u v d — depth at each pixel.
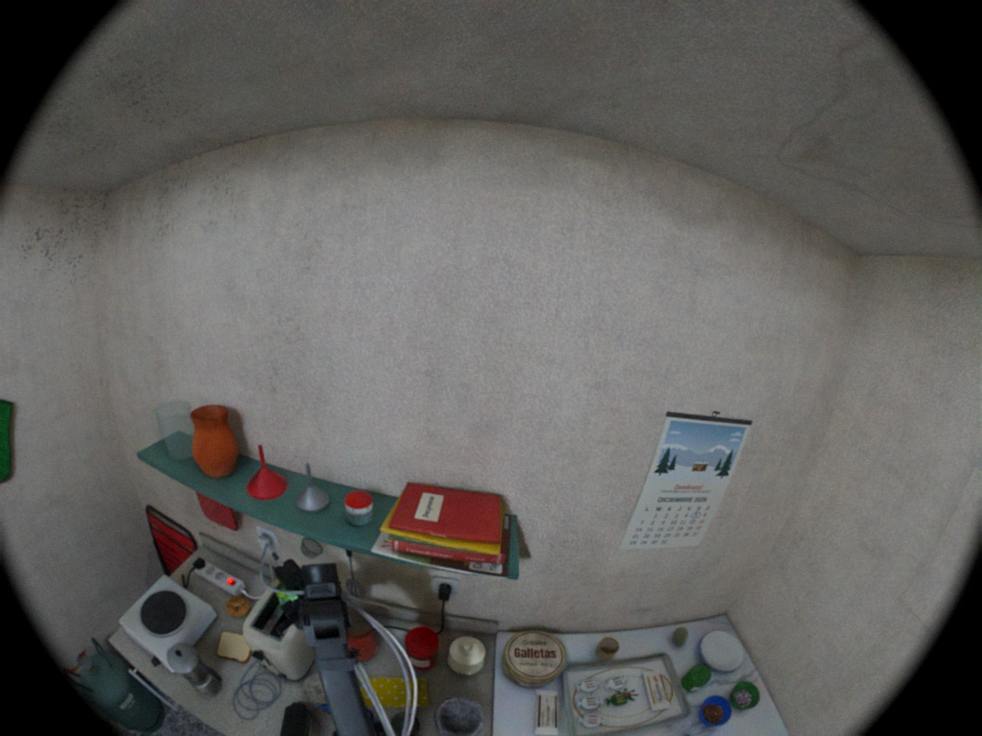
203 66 0.234
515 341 0.655
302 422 0.726
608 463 0.710
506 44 0.303
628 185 0.566
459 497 0.683
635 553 0.777
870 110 0.125
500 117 0.527
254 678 0.476
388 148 0.569
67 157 0.231
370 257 0.627
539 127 0.547
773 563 0.735
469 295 0.638
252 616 0.552
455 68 0.370
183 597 0.564
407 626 0.827
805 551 0.615
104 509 0.681
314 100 0.439
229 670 0.462
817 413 0.654
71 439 0.554
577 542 0.770
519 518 0.757
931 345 0.288
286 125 0.523
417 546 0.564
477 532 0.578
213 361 0.704
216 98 0.338
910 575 0.211
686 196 0.560
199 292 0.659
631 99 0.380
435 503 0.650
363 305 0.652
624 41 0.250
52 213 0.338
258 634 0.509
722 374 0.647
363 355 0.677
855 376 0.565
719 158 0.464
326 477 0.761
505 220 0.599
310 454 0.747
